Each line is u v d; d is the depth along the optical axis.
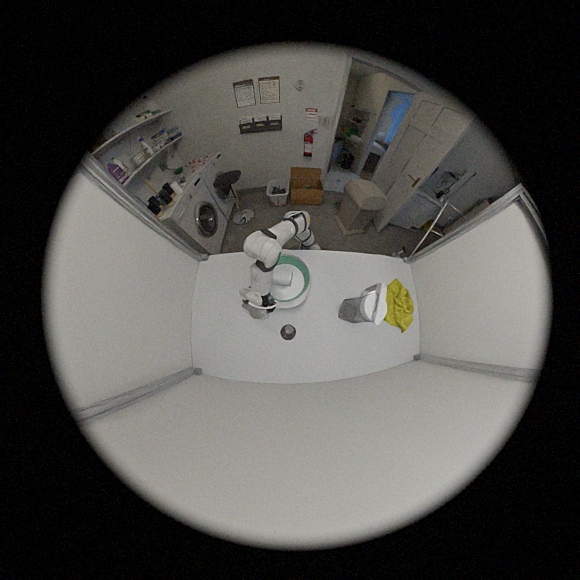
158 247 0.363
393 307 0.677
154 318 0.358
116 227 0.139
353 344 0.632
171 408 0.219
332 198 1.817
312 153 1.137
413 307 0.651
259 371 0.587
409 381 0.399
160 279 0.398
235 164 1.192
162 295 0.413
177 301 0.515
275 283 0.612
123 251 0.192
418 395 0.281
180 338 0.512
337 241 1.623
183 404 0.267
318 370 0.600
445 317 0.458
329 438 0.215
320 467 0.125
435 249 0.498
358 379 0.559
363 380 0.537
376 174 1.348
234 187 1.614
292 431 0.253
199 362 0.573
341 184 1.941
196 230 0.985
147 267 0.318
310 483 0.086
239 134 0.752
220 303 0.649
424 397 0.254
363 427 0.231
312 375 0.593
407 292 0.645
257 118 0.584
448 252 0.415
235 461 0.124
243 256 0.709
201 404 0.305
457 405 0.129
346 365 0.608
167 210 0.626
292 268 0.684
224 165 1.113
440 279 0.497
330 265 0.716
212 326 0.622
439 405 0.179
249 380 0.573
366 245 1.638
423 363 0.517
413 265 0.720
